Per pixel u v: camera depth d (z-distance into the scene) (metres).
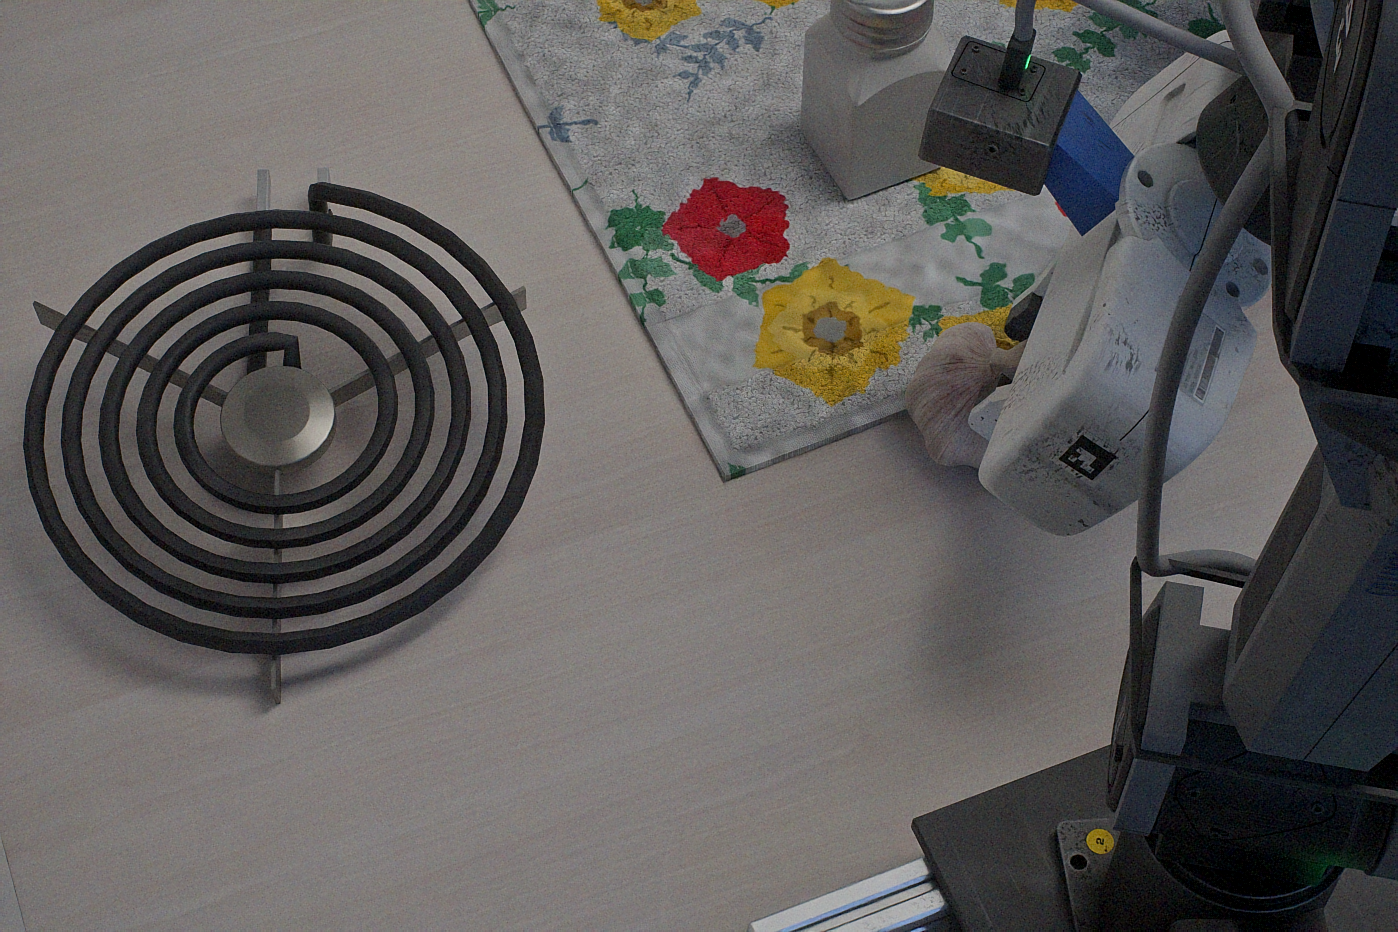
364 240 0.903
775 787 0.821
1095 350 0.729
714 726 0.835
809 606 0.862
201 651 0.852
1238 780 0.636
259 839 0.810
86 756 0.828
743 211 0.962
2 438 0.904
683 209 0.963
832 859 0.806
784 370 0.917
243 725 0.835
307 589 0.866
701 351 0.922
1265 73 0.473
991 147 0.766
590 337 0.931
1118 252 0.752
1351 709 0.557
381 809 0.817
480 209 0.968
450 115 0.997
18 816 0.815
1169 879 0.686
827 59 0.926
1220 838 0.651
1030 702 0.840
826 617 0.860
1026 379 0.788
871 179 0.958
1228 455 0.900
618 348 0.928
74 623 0.858
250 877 0.802
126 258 0.893
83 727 0.835
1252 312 0.938
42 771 0.825
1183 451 0.738
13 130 0.992
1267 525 0.882
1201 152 0.748
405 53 1.017
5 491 0.891
